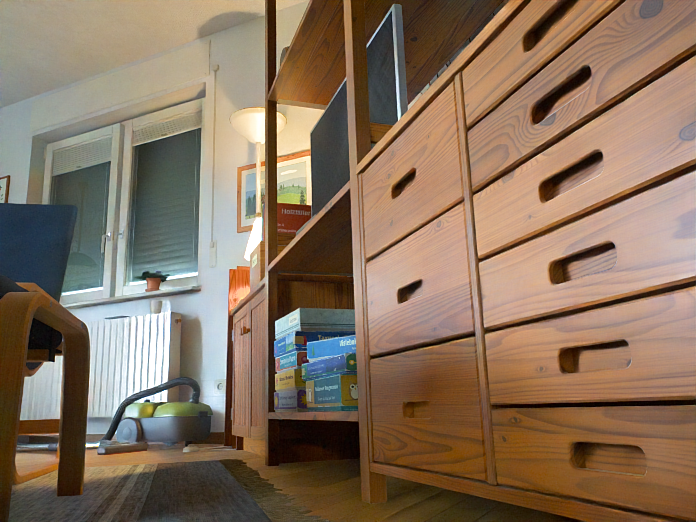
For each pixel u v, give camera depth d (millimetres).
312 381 1548
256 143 3307
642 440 519
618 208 558
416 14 1704
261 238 2344
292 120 3490
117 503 1148
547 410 639
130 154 4157
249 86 3683
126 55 4116
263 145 3545
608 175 572
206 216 3626
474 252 790
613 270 560
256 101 3636
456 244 837
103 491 1336
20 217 2326
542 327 653
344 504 1082
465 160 823
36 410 3729
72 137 4457
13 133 4621
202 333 3465
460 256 825
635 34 549
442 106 895
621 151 558
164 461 2186
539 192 671
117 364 3527
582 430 588
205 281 3530
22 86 4457
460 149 837
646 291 527
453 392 825
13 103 4694
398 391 993
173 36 3925
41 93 4562
